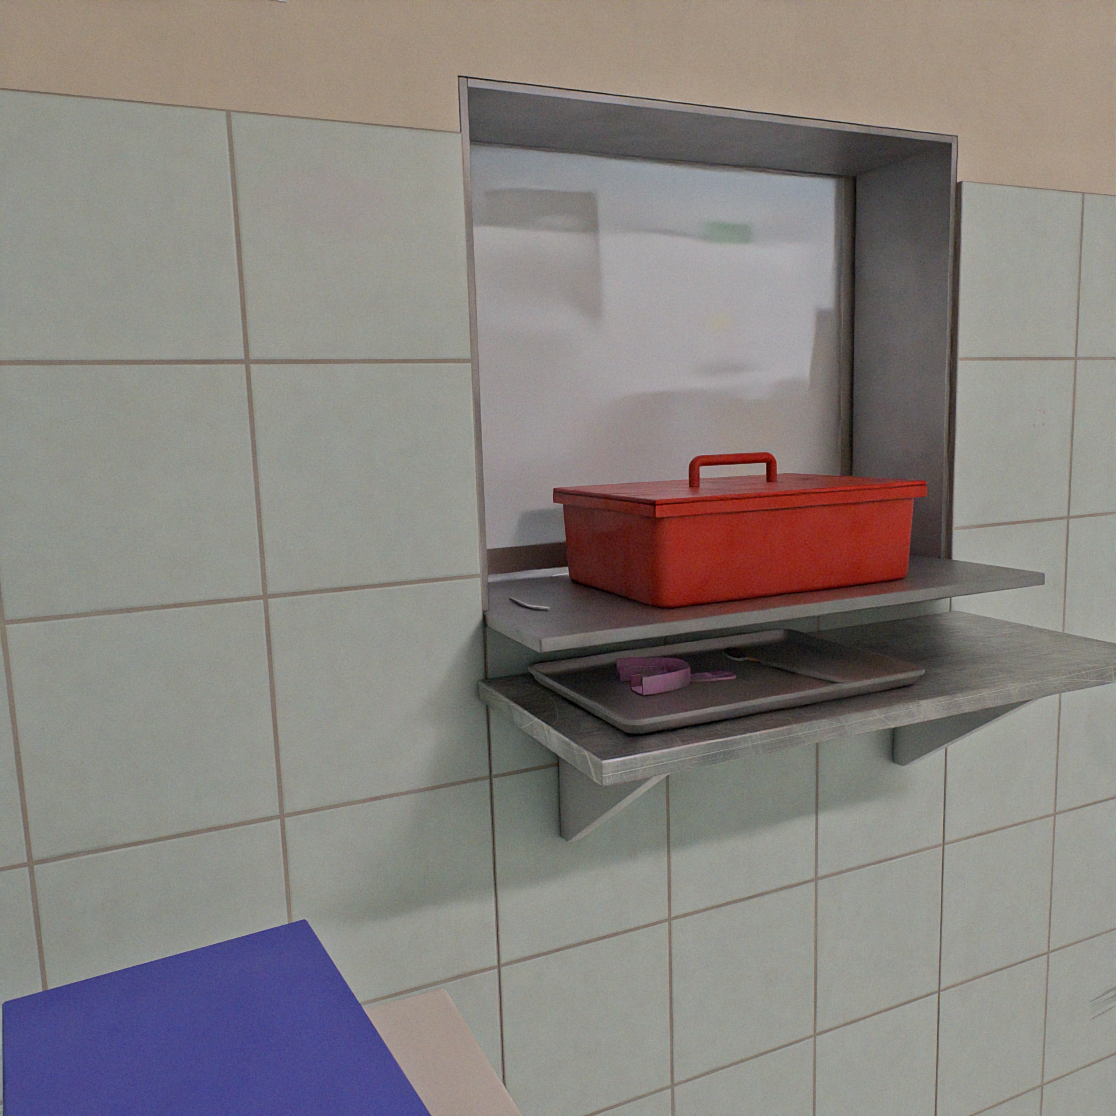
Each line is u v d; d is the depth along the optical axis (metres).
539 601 0.982
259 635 0.848
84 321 0.763
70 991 0.388
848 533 0.993
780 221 1.225
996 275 1.151
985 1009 1.301
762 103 1.001
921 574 1.071
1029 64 1.143
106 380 0.775
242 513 0.830
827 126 1.037
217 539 0.824
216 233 0.795
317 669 0.873
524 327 1.101
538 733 0.806
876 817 1.177
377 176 0.843
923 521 1.200
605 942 1.036
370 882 0.918
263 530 0.839
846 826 1.158
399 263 0.859
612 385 1.156
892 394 1.228
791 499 0.951
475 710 0.941
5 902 0.790
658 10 0.941
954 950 1.262
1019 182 1.159
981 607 1.207
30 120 0.732
